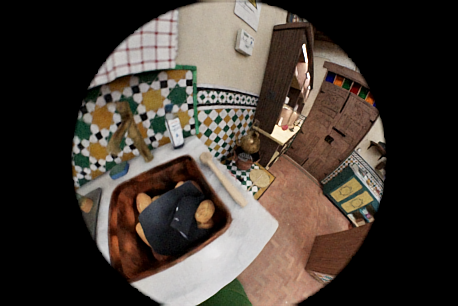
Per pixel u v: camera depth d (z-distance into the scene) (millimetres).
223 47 221
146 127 265
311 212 929
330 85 615
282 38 201
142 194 247
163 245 149
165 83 213
